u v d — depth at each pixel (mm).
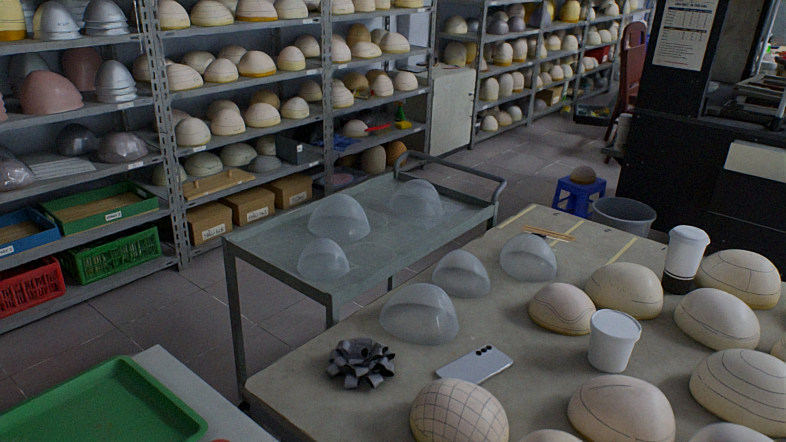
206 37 3266
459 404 994
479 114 5320
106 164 2541
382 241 1736
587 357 1266
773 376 1070
